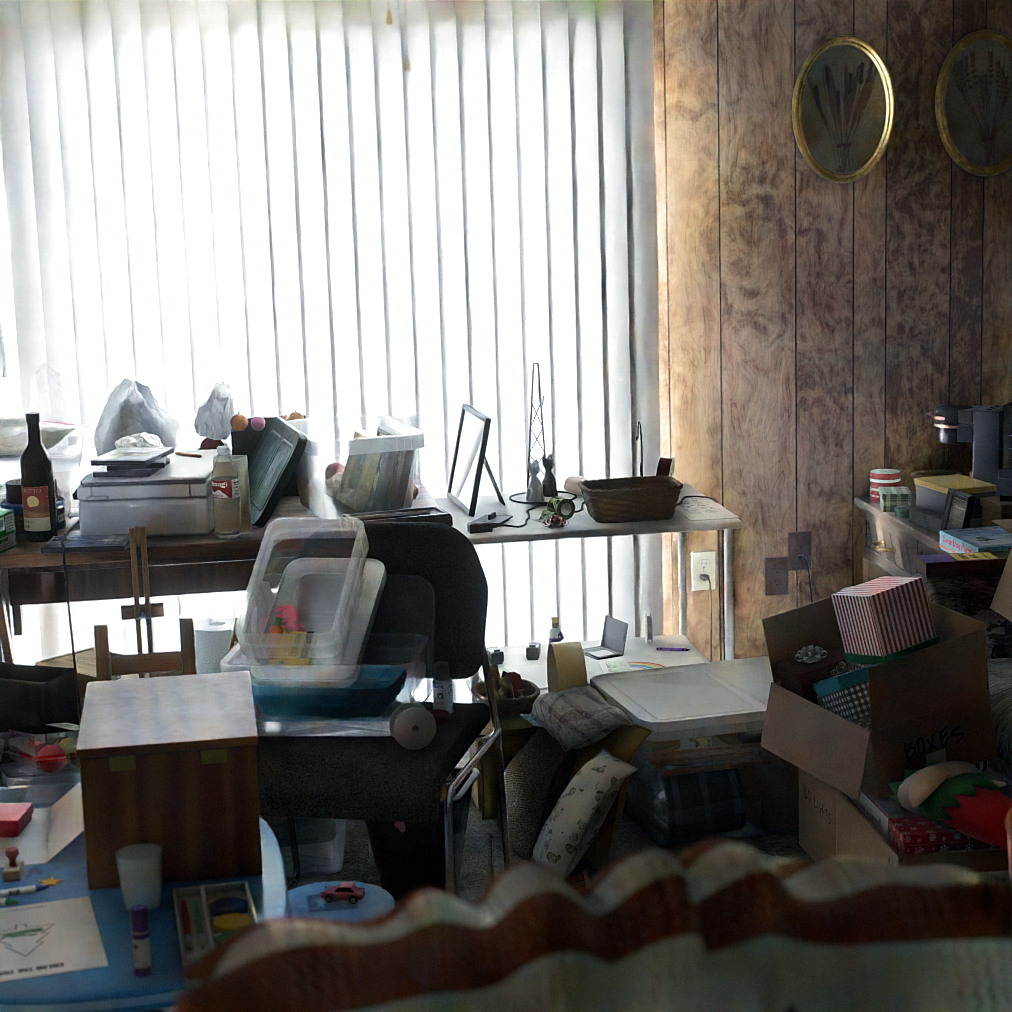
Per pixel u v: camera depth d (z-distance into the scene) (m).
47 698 4.659
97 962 2.893
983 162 5.831
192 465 4.895
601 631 5.822
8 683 4.689
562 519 5.087
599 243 5.619
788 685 4.465
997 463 5.576
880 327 5.884
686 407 5.837
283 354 5.534
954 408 5.633
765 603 5.981
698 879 1.569
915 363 5.920
